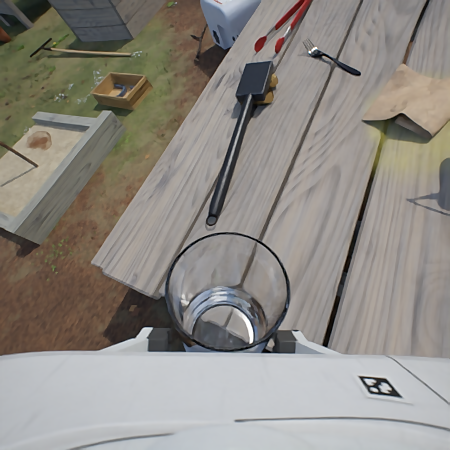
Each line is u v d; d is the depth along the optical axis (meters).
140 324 1.278
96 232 1.657
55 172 1.785
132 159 1.907
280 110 0.636
